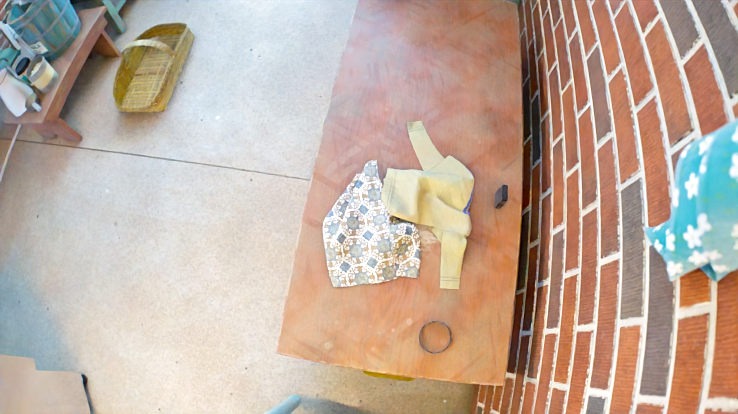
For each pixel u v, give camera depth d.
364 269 0.796
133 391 1.142
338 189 0.854
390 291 0.794
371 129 0.899
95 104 1.484
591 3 0.701
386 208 0.829
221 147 1.424
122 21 1.570
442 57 0.968
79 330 1.191
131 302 1.240
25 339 1.150
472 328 0.775
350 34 0.983
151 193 1.364
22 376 0.761
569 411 0.580
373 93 0.928
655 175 0.472
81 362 1.154
